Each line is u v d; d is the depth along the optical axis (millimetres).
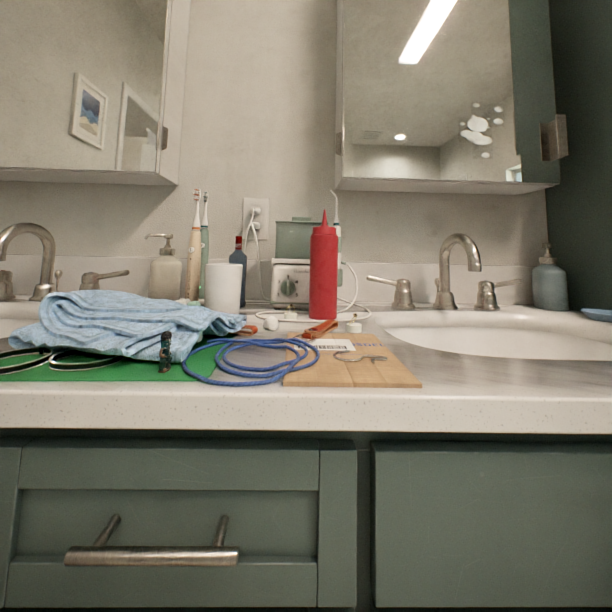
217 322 399
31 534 278
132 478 279
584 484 287
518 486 285
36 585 268
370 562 294
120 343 317
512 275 824
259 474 282
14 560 272
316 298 573
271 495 287
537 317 662
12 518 273
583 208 752
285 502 286
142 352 329
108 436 300
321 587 273
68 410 262
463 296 815
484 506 283
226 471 281
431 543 279
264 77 888
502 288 819
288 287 642
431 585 275
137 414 263
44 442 287
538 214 865
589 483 287
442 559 277
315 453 285
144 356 328
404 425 267
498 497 284
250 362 343
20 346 364
